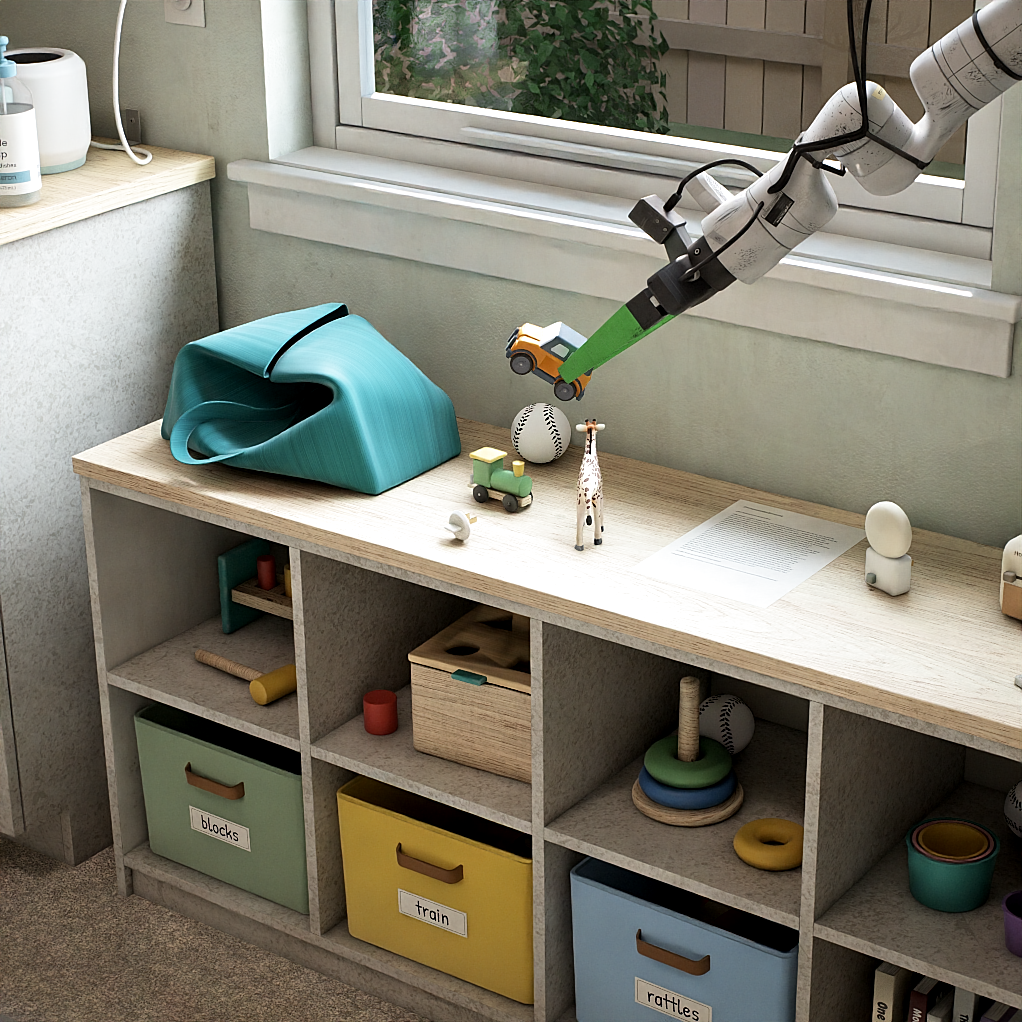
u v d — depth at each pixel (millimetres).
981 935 2293
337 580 2655
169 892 2953
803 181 2036
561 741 2491
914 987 2360
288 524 2571
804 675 2217
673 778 2489
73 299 2829
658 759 2512
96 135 3105
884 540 2342
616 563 2443
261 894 2861
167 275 2959
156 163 2935
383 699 2693
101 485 2749
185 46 2954
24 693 2911
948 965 2246
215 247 3041
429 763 2635
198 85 2963
